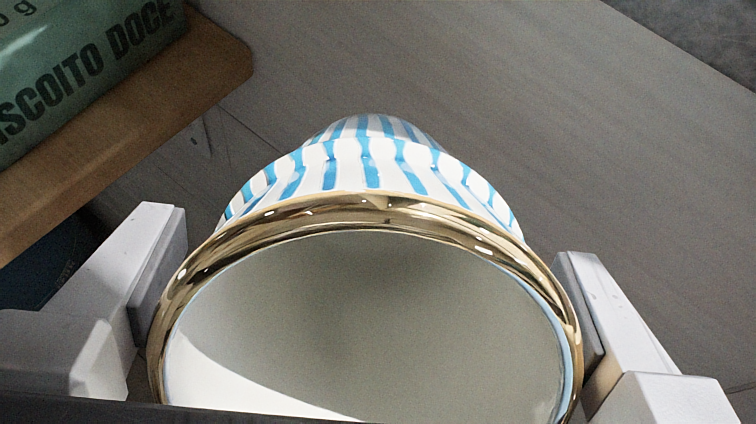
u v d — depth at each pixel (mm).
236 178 414
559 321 83
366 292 159
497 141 201
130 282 86
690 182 160
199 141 391
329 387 130
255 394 116
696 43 117
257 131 331
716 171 152
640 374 82
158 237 96
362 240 171
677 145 155
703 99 141
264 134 327
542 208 211
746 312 181
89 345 73
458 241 76
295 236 75
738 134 141
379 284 162
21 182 213
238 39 270
